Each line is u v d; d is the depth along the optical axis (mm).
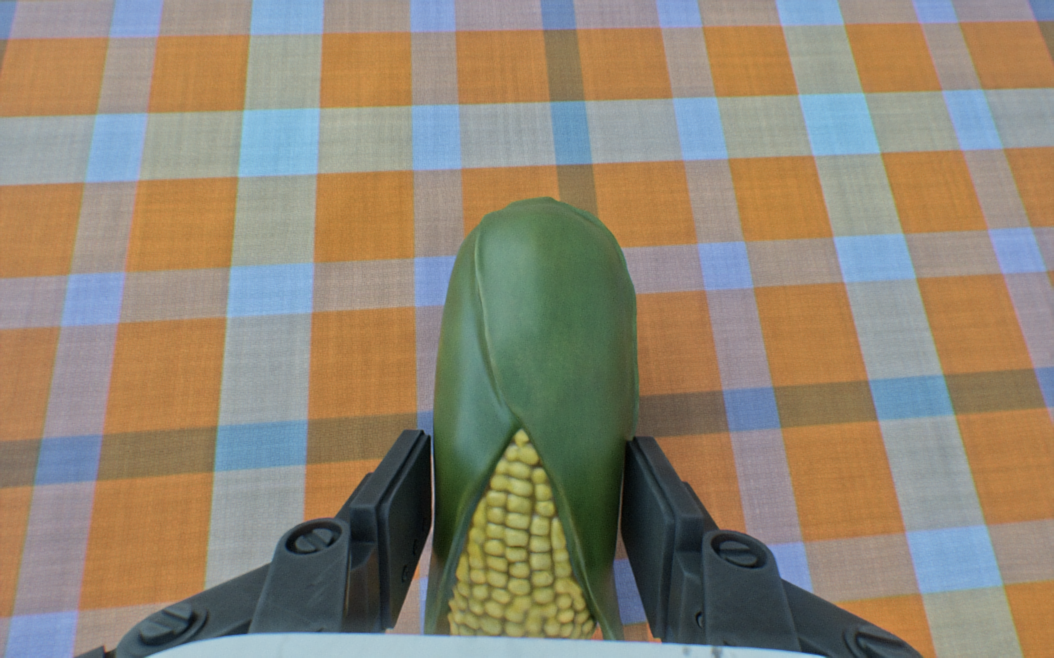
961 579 154
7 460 148
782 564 153
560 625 100
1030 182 193
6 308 160
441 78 191
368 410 158
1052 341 176
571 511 98
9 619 138
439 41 195
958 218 187
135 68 185
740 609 65
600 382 107
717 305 173
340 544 77
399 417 158
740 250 179
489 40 196
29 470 148
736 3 208
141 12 191
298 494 150
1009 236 186
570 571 101
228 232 170
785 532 155
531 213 120
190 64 186
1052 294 181
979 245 185
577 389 103
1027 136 198
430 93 189
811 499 158
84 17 189
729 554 79
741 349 169
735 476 159
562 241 115
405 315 166
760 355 169
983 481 162
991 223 187
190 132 179
